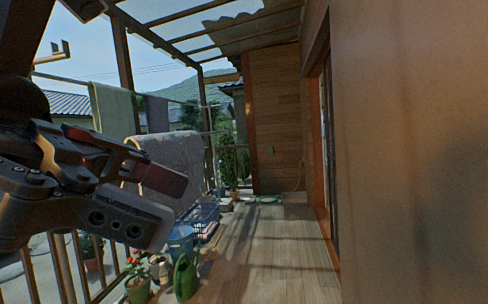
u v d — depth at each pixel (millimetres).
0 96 115
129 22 1870
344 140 866
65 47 793
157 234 101
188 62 3080
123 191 100
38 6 129
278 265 1775
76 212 86
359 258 781
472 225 289
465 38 279
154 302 1505
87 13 160
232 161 4834
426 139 369
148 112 1949
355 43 670
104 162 148
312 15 1849
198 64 3420
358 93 675
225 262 1880
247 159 6124
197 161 1827
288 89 3300
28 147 103
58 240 916
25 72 135
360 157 697
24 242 73
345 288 1026
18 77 123
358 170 725
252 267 1780
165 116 2118
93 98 1395
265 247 2052
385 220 549
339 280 1549
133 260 1468
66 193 84
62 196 80
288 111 3344
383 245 571
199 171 1886
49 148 99
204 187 1977
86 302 1346
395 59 449
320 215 2625
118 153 166
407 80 412
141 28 2031
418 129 389
